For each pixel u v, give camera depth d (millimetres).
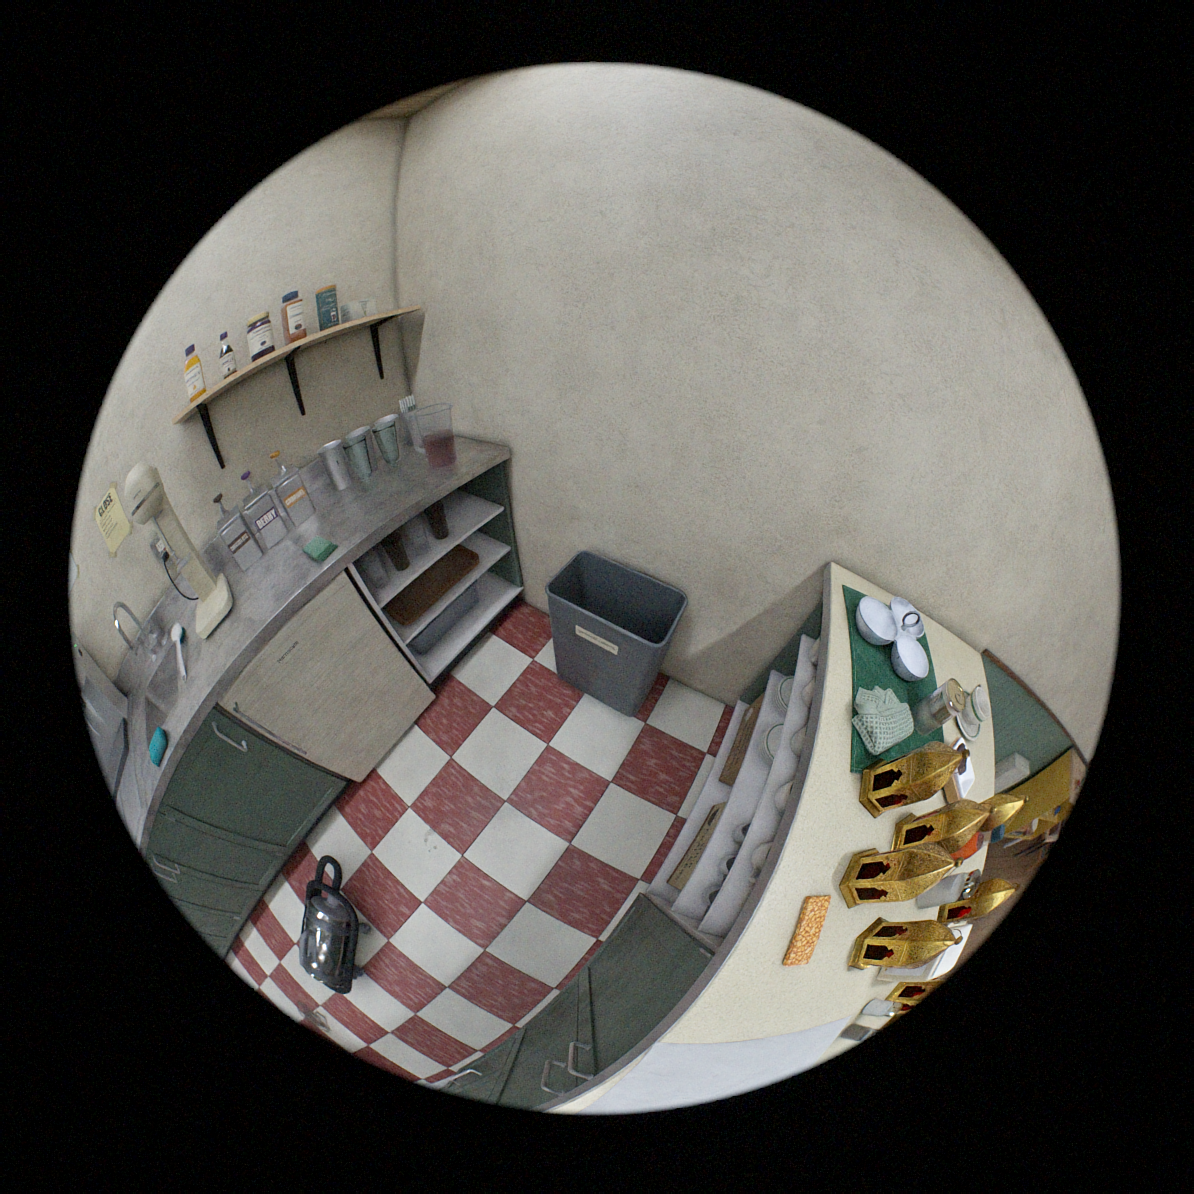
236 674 437
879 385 397
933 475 418
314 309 542
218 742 378
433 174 315
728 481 765
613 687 1226
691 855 787
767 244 321
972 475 337
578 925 735
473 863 877
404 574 1007
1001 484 278
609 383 752
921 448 408
